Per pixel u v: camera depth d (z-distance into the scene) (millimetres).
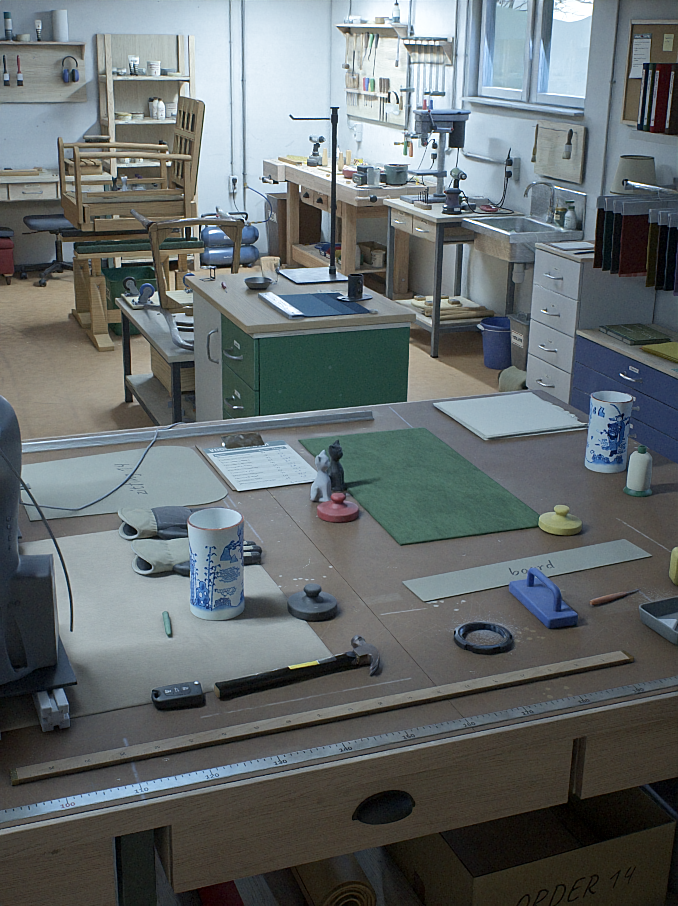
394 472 2806
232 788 1648
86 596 2181
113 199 7379
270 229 9978
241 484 2714
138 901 1760
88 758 1691
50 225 8908
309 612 2100
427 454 2927
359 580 2264
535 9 6914
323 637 2052
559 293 6000
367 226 9464
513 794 1901
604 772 1956
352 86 9287
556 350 6057
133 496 2641
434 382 6735
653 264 5258
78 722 1791
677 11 5600
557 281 5984
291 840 1773
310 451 2935
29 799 1613
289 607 2123
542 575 2156
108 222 7181
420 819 1849
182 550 2288
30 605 1826
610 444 2808
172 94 9473
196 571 2082
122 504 2596
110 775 1667
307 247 9395
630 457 2692
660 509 2623
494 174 7427
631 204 5371
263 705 1844
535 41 6951
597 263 5643
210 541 2049
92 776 1664
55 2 8959
